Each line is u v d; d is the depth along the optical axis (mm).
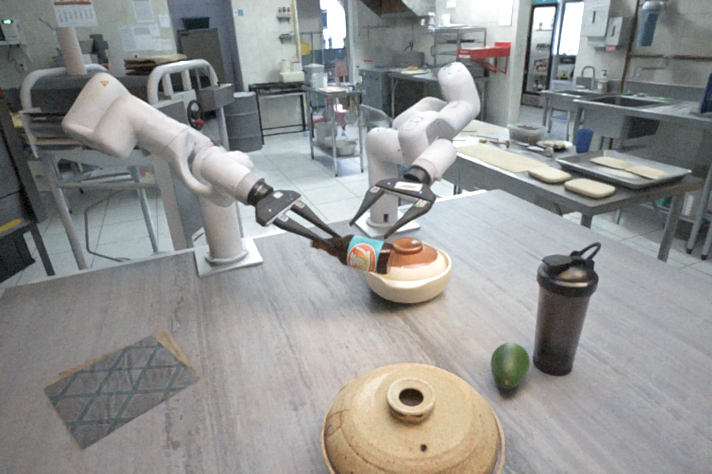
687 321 981
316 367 899
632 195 1646
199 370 906
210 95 2175
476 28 5007
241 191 989
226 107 5876
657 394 797
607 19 3688
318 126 5290
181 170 1043
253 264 1299
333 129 4698
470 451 582
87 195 4731
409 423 619
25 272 3206
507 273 1200
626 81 3774
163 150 1032
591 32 3841
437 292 1071
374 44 7087
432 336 972
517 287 1135
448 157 1151
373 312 1063
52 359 958
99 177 4613
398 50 7050
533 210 1586
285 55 6628
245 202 1004
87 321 1081
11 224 1780
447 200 1712
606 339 938
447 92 1315
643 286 1114
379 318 1041
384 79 6367
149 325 1055
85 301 1164
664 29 3413
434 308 1067
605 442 712
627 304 1048
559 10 7434
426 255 1087
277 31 6464
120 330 1042
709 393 794
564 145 2277
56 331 1050
